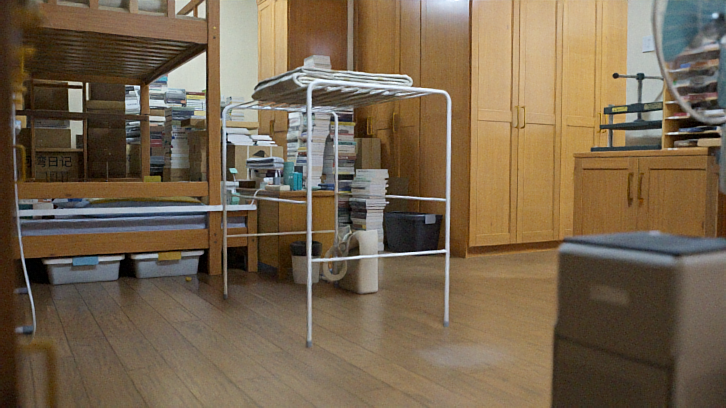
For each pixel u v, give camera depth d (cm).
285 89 246.8
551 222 483.9
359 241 313.1
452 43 452.5
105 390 172.7
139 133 579.9
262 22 603.7
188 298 300.0
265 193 369.9
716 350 92.9
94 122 534.9
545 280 354.9
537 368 194.7
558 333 107.2
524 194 468.3
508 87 455.2
